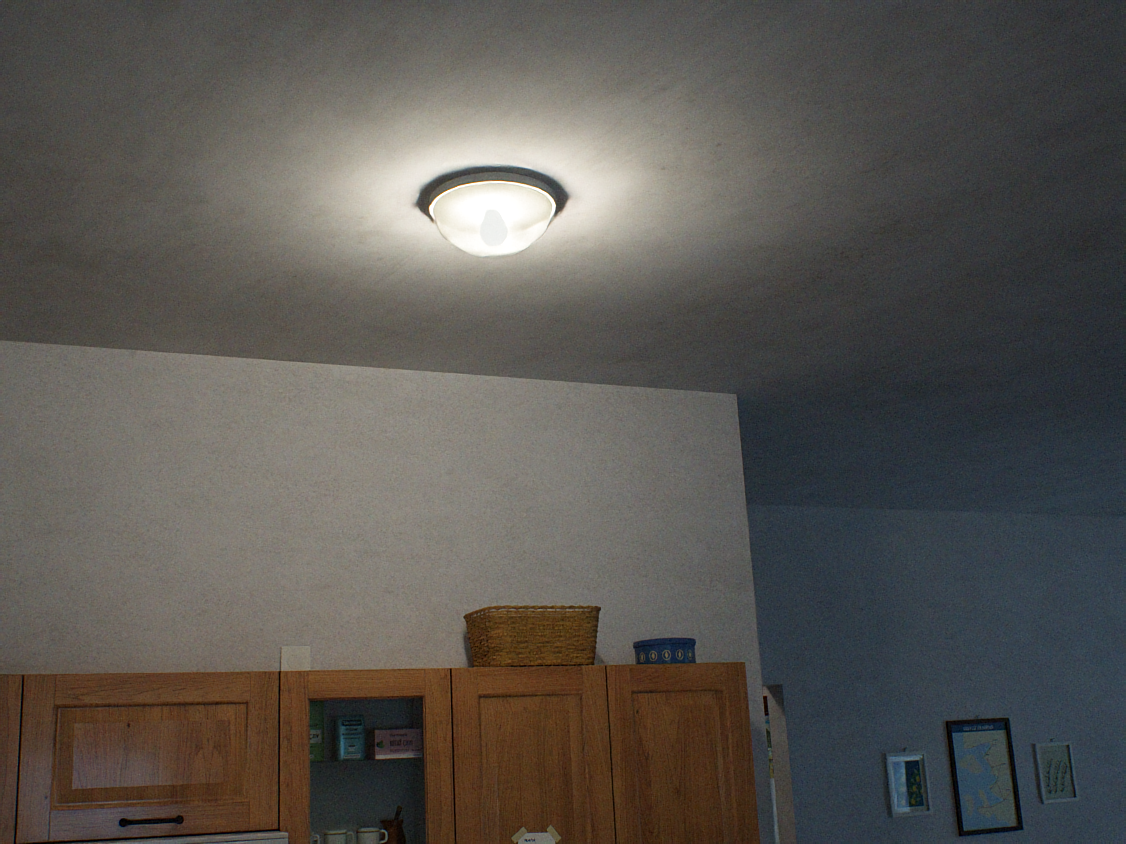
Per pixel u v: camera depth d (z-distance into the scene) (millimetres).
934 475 5734
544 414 3965
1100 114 2459
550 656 3465
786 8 2058
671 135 2465
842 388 4265
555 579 3830
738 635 4023
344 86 2224
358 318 3370
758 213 2843
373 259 2987
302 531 3569
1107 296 3496
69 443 3385
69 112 2255
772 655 6000
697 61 2204
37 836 2811
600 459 4000
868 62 2234
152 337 3428
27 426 3354
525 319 3445
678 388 4165
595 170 2595
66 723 2902
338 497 3636
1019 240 3070
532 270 3105
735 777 3521
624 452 4040
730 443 4205
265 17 2006
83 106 2238
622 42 2134
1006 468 5669
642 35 2116
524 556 3811
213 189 2586
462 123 2376
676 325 3556
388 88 2239
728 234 2950
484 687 3311
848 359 3949
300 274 3052
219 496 3504
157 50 2079
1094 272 3308
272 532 3535
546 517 3874
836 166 2631
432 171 2562
